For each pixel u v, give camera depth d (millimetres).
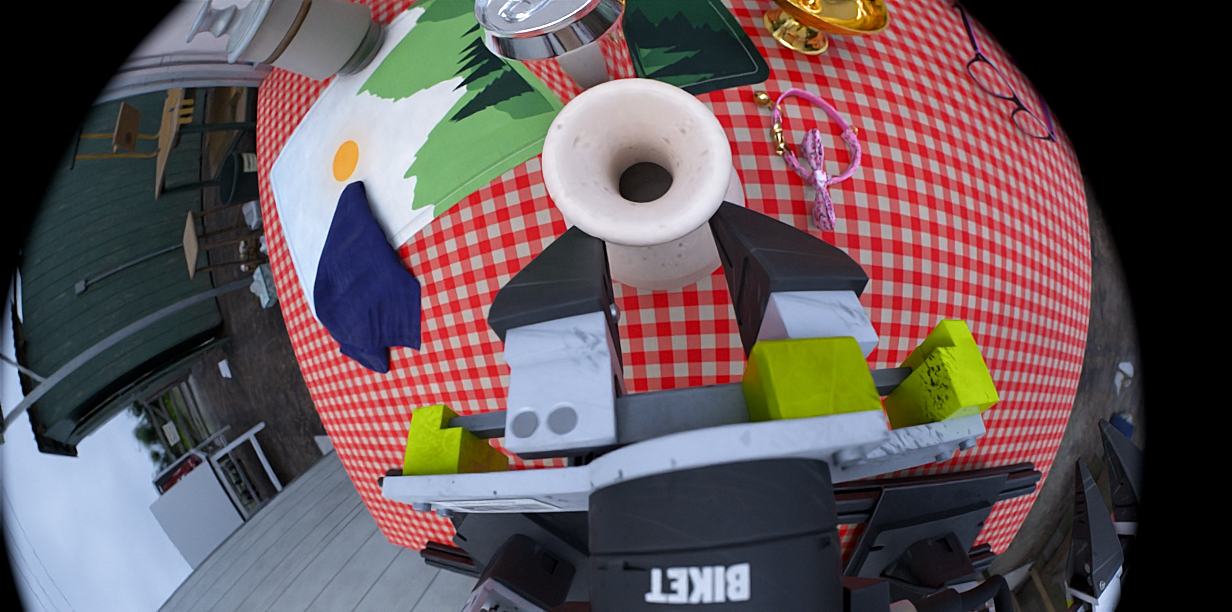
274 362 1763
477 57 143
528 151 185
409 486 74
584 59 78
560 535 310
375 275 254
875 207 128
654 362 243
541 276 75
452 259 246
